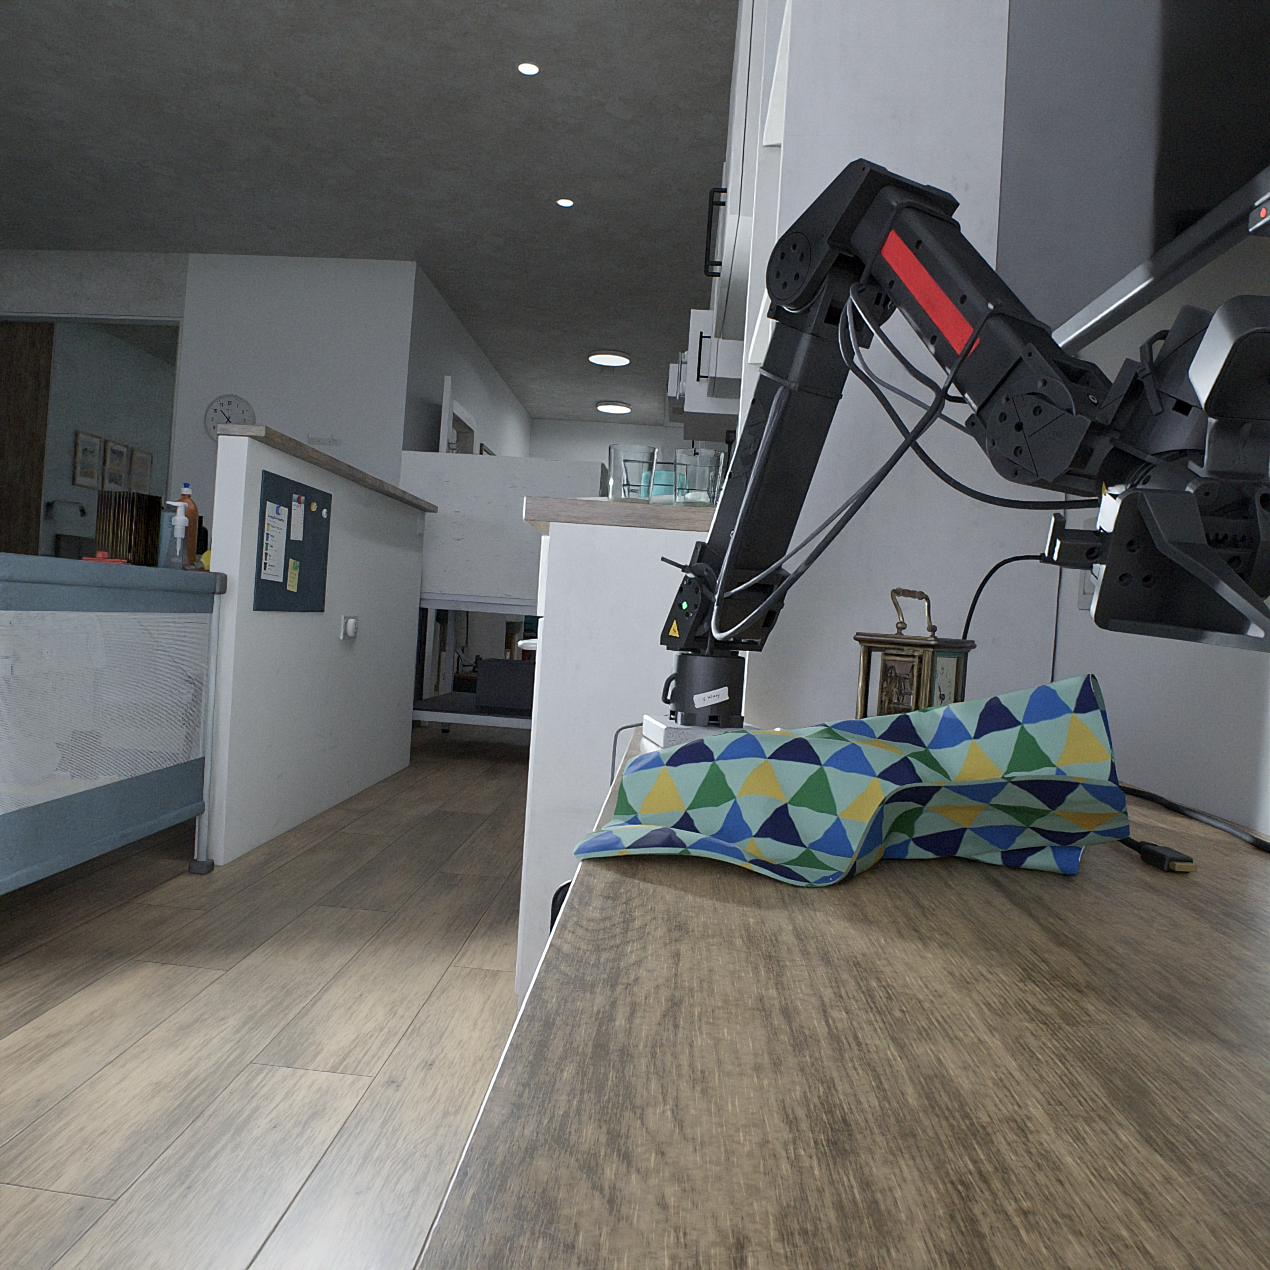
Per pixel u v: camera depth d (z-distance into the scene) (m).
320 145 4.292
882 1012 0.275
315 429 5.786
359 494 3.507
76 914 2.122
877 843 0.423
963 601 0.968
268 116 4.041
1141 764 0.772
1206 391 0.417
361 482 3.450
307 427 5.788
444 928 2.244
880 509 0.970
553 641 1.570
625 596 1.563
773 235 1.490
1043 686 0.509
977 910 0.386
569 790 1.573
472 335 7.273
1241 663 0.640
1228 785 0.645
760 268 1.492
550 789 1.575
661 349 7.312
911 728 0.544
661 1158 0.191
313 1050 1.580
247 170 4.590
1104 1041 0.262
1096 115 0.640
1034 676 0.966
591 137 4.079
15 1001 1.652
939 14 0.957
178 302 5.808
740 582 0.812
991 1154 0.200
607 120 3.925
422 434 6.180
